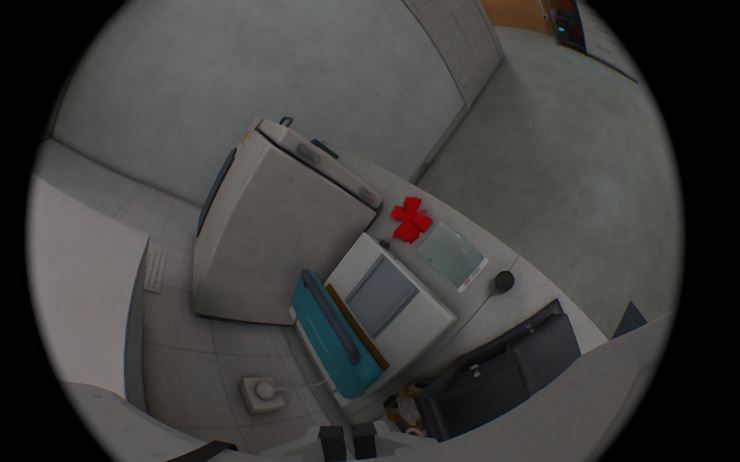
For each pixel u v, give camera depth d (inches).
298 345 24.60
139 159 22.52
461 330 14.74
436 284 17.47
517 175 44.10
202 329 16.95
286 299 22.78
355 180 19.06
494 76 53.63
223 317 19.18
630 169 16.91
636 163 14.46
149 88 16.73
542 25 31.05
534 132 41.73
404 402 13.20
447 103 53.02
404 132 51.98
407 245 20.51
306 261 21.31
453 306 15.88
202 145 29.66
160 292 15.79
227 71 24.28
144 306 12.82
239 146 22.69
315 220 19.19
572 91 30.69
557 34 26.42
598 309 21.63
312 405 17.64
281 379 18.59
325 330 15.27
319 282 18.61
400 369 14.28
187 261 22.75
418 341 14.16
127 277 6.15
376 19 29.20
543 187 38.49
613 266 20.84
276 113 34.23
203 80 22.76
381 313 16.84
